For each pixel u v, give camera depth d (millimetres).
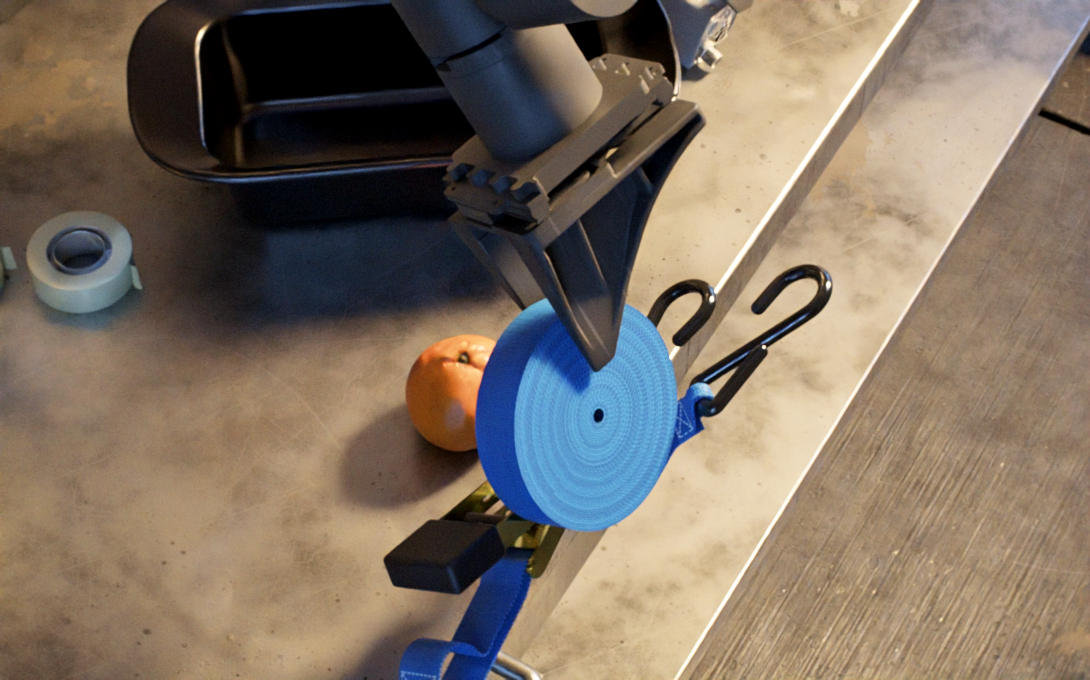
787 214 1406
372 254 1356
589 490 1128
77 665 1195
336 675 1194
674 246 1363
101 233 1340
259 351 1313
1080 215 2525
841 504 2303
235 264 1350
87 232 1338
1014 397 2382
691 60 1434
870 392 2383
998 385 2391
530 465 1101
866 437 2350
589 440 1125
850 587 2247
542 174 1063
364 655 1201
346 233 1365
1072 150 2580
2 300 1332
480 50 1053
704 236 1368
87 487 1258
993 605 2238
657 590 1947
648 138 1088
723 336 2103
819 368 2084
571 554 1402
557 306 1092
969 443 2348
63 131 1407
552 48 1065
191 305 1332
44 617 1211
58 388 1296
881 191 2206
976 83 2290
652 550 1969
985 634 2219
